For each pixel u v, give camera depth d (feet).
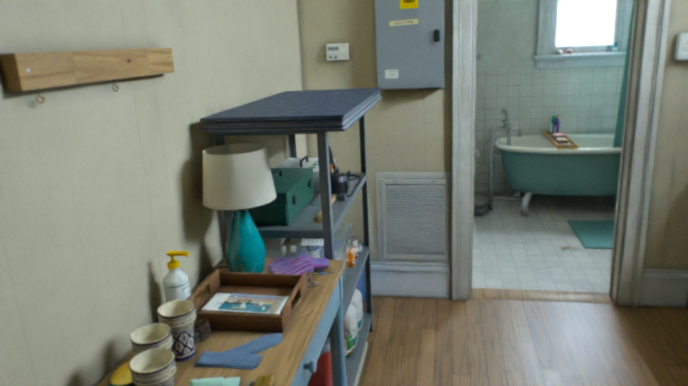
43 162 3.673
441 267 10.651
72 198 3.959
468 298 10.774
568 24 16.168
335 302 5.938
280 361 4.298
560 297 10.566
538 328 9.547
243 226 5.828
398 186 10.378
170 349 4.011
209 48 6.224
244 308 5.096
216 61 6.413
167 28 5.291
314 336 5.005
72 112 3.956
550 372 8.290
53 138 3.766
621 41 15.922
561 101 16.680
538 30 16.144
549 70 16.497
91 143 4.168
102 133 4.301
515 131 17.174
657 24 8.809
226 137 6.709
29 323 3.553
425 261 10.725
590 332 9.338
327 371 7.083
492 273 11.856
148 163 4.963
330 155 7.715
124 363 4.282
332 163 8.373
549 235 13.922
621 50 15.964
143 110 4.879
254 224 5.962
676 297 9.994
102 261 4.305
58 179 3.815
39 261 3.640
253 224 5.925
